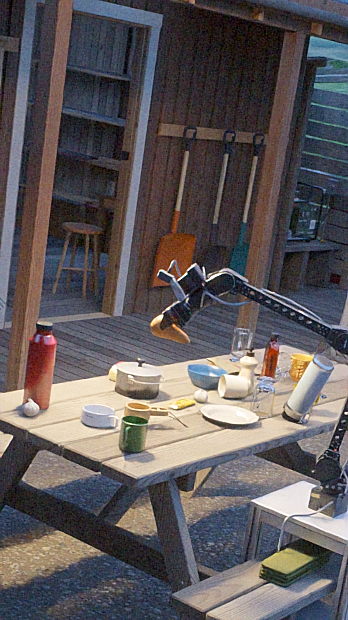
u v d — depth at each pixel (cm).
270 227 692.5
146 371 381.4
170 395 392.3
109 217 1036.3
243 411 383.6
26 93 681.1
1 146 678.9
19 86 675.0
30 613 381.1
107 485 502.5
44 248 540.3
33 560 419.2
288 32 656.9
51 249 1014.2
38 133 520.2
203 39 799.3
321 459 343.3
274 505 348.5
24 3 659.9
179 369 426.5
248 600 317.6
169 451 337.3
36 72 1057.4
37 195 526.8
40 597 393.0
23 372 554.6
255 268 696.0
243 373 407.9
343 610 337.7
